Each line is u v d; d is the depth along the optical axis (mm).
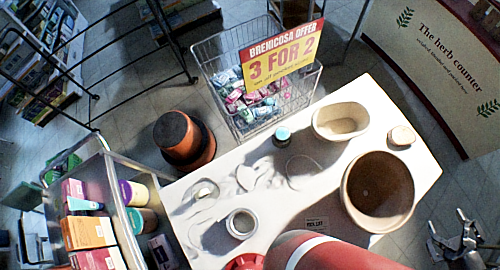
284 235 326
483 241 209
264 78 675
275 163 719
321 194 660
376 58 1830
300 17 2048
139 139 1642
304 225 622
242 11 2256
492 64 764
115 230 517
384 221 534
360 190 642
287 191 675
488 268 796
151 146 1606
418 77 1490
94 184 584
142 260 487
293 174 698
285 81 1172
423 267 1011
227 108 1118
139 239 801
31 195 726
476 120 1048
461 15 847
